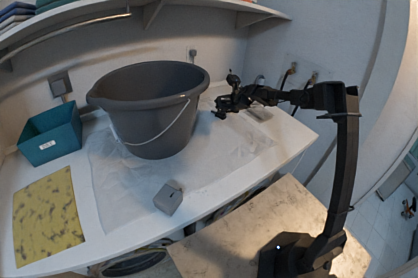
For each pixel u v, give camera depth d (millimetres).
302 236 365
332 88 196
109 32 601
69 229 309
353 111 185
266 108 833
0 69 274
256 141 624
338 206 198
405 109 413
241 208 448
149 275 892
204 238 378
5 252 161
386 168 579
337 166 206
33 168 428
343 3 421
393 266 585
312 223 401
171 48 830
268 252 340
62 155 492
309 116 869
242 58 1139
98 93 402
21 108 499
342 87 180
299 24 689
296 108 841
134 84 569
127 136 427
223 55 1040
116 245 311
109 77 469
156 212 392
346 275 252
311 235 372
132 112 352
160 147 462
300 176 1051
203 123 692
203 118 721
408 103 387
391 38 286
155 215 386
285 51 845
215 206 420
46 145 426
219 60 1049
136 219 370
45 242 256
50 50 472
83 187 417
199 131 650
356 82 557
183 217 389
